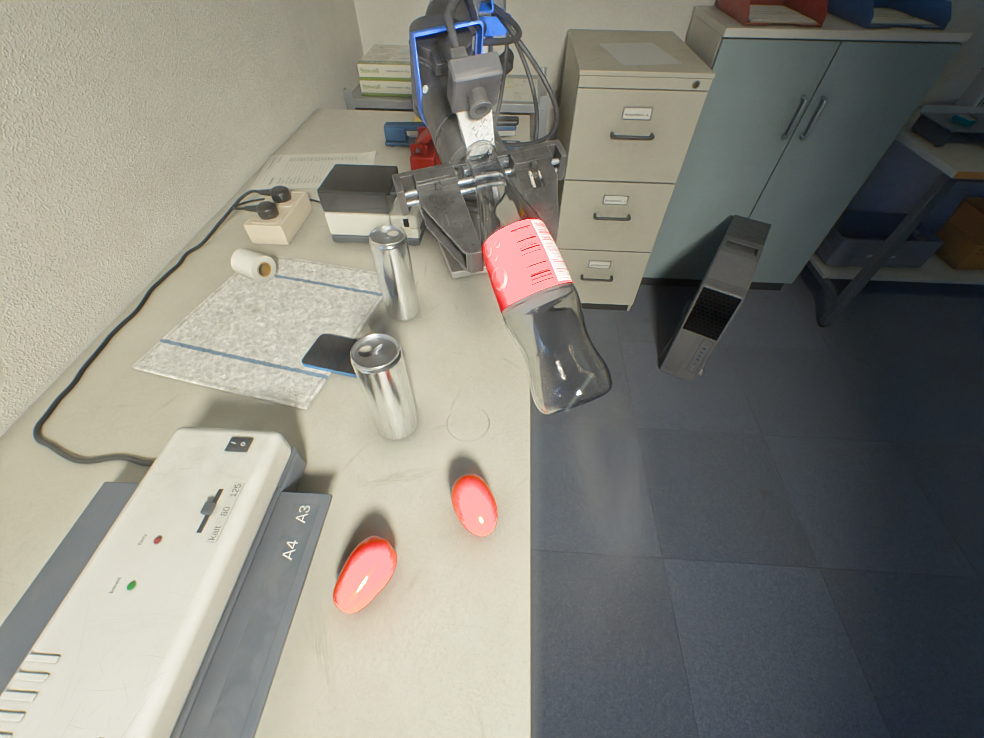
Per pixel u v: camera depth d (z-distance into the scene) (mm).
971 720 1074
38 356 612
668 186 1584
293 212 884
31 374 604
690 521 1404
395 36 1764
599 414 1687
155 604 355
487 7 492
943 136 1516
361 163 1132
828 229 1889
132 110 742
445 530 489
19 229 581
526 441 568
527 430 580
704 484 1492
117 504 464
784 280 2114
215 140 949
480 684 395
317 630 422
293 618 429
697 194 1799
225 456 447
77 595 359
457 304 754
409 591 446
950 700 1100
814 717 1075
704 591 1265
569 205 1665
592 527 1388
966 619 1223
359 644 415
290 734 370
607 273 1908
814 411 1707
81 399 608
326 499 469
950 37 1352
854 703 1094
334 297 757
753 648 1171
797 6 1498
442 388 627
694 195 1803
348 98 1588
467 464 545
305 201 933
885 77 1445
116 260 725
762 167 1698
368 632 421
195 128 888
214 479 430
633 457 1561
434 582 452
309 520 452
